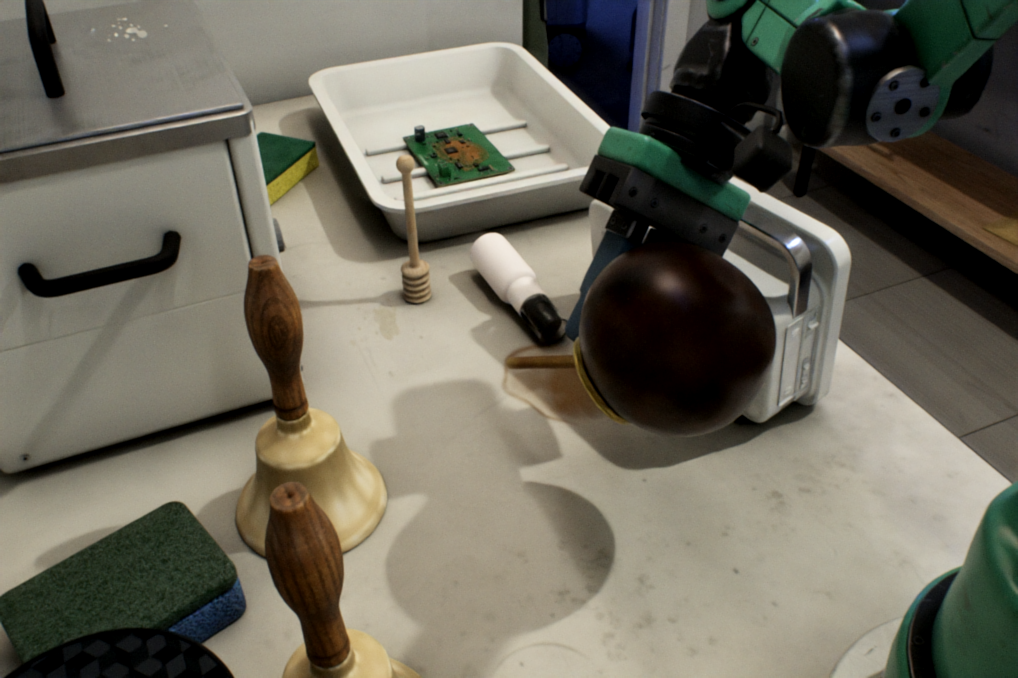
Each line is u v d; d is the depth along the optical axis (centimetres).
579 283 66.8
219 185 46.6
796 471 51.9
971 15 31.6
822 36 35.2
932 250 231.5
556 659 42.8
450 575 46.7
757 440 53.9
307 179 79.9
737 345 38.4
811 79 36.4
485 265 64.6
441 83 91.2
